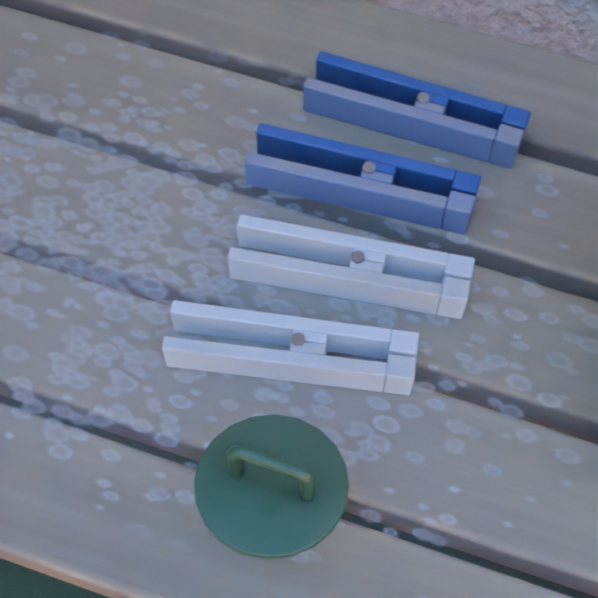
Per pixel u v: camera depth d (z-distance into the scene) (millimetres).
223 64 492
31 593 757
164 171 454
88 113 467
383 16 494
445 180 436
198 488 359
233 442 366
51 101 469
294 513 356
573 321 426
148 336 420
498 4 519
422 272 426
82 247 437
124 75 476
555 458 400
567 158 468
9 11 491
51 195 448
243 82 476
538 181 455
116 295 427
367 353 414
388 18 493
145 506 389
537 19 519
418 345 420
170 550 382
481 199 450
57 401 411
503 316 426
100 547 382
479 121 459
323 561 381
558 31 521
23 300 426
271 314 405
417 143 463
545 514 390
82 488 392
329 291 425
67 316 423
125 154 472
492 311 427
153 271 432
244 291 429
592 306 429
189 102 470
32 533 384
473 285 432
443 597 377
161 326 422
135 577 378
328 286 421
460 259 417
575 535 387
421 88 454
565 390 412
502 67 482
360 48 485
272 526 354
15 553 382
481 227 444
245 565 380
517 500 393
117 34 499
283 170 435
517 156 460
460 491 394
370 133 464
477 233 443
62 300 426
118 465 396
